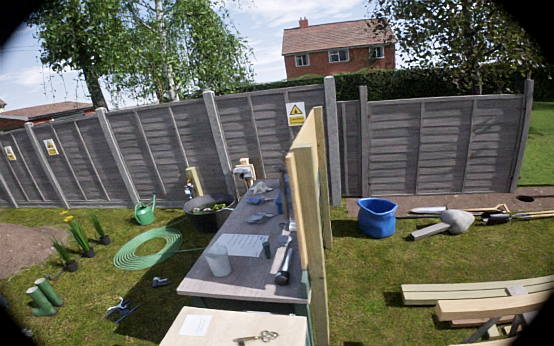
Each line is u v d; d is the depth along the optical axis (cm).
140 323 192.4
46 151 403.6
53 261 285.8
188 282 123.6
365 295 198.1
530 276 181.4
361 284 210.1
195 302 125.8
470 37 411.3
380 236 263.1
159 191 395.3
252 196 215.0
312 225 96.3
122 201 417.5
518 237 231.3
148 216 359.8
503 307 92.1
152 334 181.4
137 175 389.0
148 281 241.6
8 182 462.4
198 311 105.2
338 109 315.5
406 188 345.8
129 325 190.5
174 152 358.7
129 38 434.1
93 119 358.0
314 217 94.5
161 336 179.3
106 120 352.8
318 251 101.5
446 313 97.4
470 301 99.5
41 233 325.7
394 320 171.5
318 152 216.3
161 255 280.8
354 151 335.7
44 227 381.3
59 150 396.7
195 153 353.3
